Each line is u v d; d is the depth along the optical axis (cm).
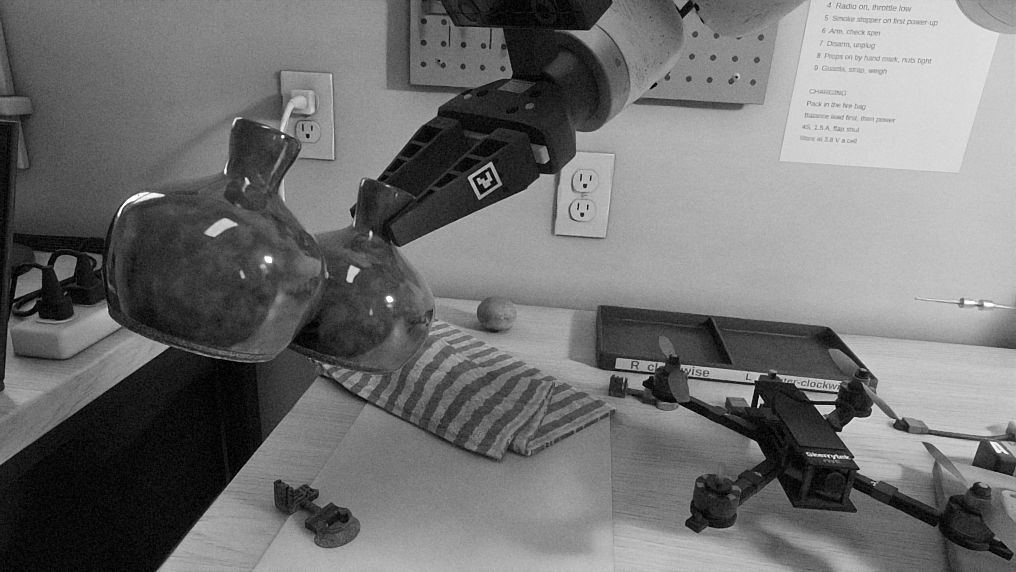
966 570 43.3
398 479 52.6
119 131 91.9
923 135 79.4
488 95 43.0
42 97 91.6
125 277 26.5
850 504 43.8
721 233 86.4
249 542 45.2
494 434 56.6
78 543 70.0
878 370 77.0
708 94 78.8
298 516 47.8
